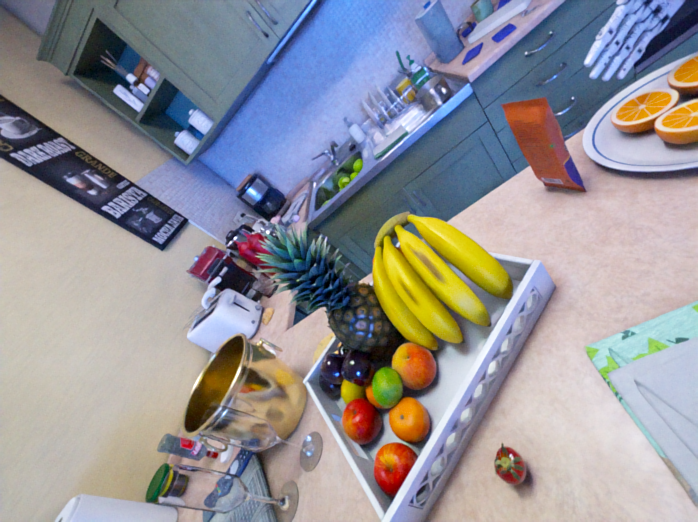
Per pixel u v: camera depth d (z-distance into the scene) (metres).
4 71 1.180
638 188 0.407
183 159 1.544
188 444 0.706
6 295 0.801
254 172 1.927
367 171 1.333
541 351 0.371
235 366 0.693
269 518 0.493
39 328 0.814
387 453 0.366
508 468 0.290
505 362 0.378
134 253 1.161
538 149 0.436
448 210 1.511
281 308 1.027
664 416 0.261
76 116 1.327
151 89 1.470
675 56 1.104
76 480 0.707
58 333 0.840
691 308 0.289
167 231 1.328
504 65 1.101
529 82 1.141
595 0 0.990
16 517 0.615
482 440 0.359
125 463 0.791
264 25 1.184
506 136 1.272
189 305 1.217
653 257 0.347
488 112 1.205
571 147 0.536
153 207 1.345
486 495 0.325
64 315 0.874
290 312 0.984
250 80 1.321
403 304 0.444
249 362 0.549
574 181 0.449
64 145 1.178
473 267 0.387
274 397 0.562
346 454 0.405
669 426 0.256
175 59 1.250
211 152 1.832
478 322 0.387
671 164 0.379
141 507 0.685
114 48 1.396
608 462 0.276
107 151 1.348
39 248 0.923
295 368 0.741
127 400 0.874
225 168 1.902
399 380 0.418
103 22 1.172
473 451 0.359
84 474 0.723
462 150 1.304
